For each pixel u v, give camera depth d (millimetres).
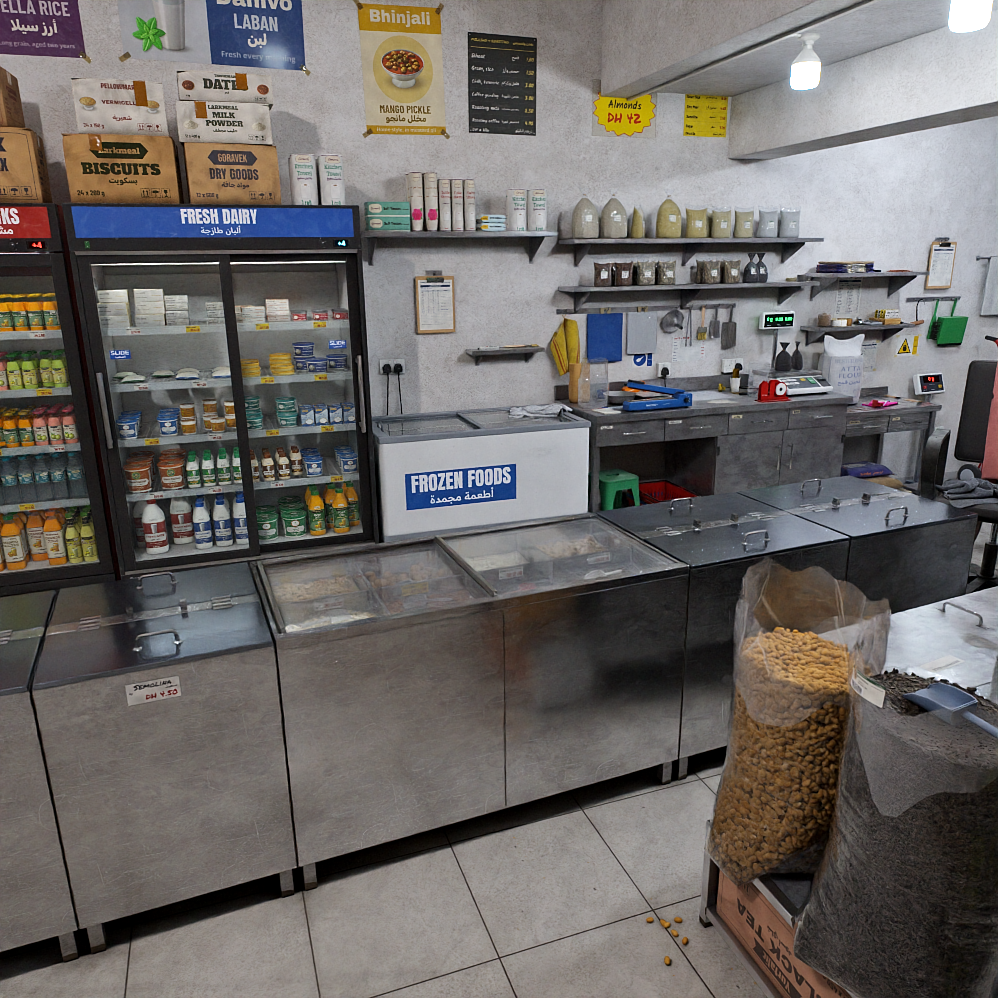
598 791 2691
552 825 2532
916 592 2945
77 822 1959
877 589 2860
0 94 3272
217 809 2094
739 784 1883
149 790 2009
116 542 3777
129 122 3425
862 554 2782
